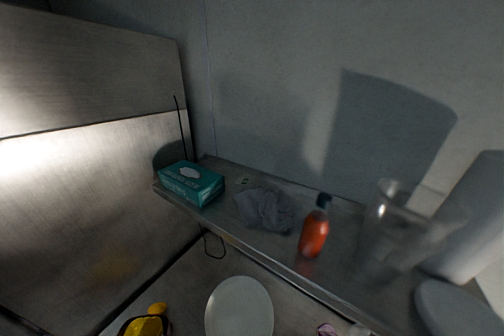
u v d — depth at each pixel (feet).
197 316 2.227
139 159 1.996
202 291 2.512
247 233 1.431
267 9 1.408
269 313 2.211
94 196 1.684
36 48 1.131
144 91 1.840
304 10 1.266
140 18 2.374
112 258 2.005
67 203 1.508
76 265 1.690
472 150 1.045
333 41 1.243
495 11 0.806
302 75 1.466
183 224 2.963
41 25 1.122
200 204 1.669
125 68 1.626
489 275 1.238
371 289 1.023
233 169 2.478
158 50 1.844
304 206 1.749
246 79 1.797
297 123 1.670
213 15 1.712
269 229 1.447
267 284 2.616
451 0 0.869
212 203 1.784
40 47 1.145
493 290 1.258
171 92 2.121
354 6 1.099
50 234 1.455
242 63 1.748
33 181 1.287
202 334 2.058
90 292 1.874
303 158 1.785
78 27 1.276
